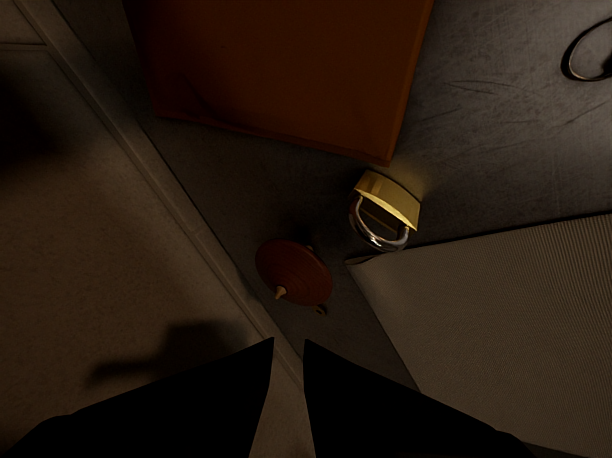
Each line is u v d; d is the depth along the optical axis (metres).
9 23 0.223
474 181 0.172
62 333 0.209
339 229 0.240
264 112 0.195
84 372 0.215
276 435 0.359
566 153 0.146
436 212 0.193
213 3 0.170
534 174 0.156
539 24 0.125
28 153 0.215
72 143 0.239
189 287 0.300
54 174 0.225
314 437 0.084
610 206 0.150
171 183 0.309
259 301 0.385
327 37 0.152
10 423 0.181
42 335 0.200
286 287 0.215
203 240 0.329
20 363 0.190
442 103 0.156
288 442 0.374
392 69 0.147
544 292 0.189
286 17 0.156
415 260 0.219
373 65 0.150
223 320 0.328
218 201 0.291
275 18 0.159
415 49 0.139
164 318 0.271
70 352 0.210
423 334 0.263
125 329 0.242
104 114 0.267
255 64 0.179
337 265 0.266
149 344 0.255
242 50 0.178
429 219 0.199
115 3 0.214
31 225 0.207
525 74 0.136
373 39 0.144
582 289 0.178
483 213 0.180
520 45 0.131
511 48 0.133
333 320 0.319
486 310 0.217
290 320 0.362
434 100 0.157
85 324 0.221
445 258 0.206
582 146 0.142
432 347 0.268
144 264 0.266
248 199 0.269
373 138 0.172
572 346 0.203
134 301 0.252
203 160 0.267
